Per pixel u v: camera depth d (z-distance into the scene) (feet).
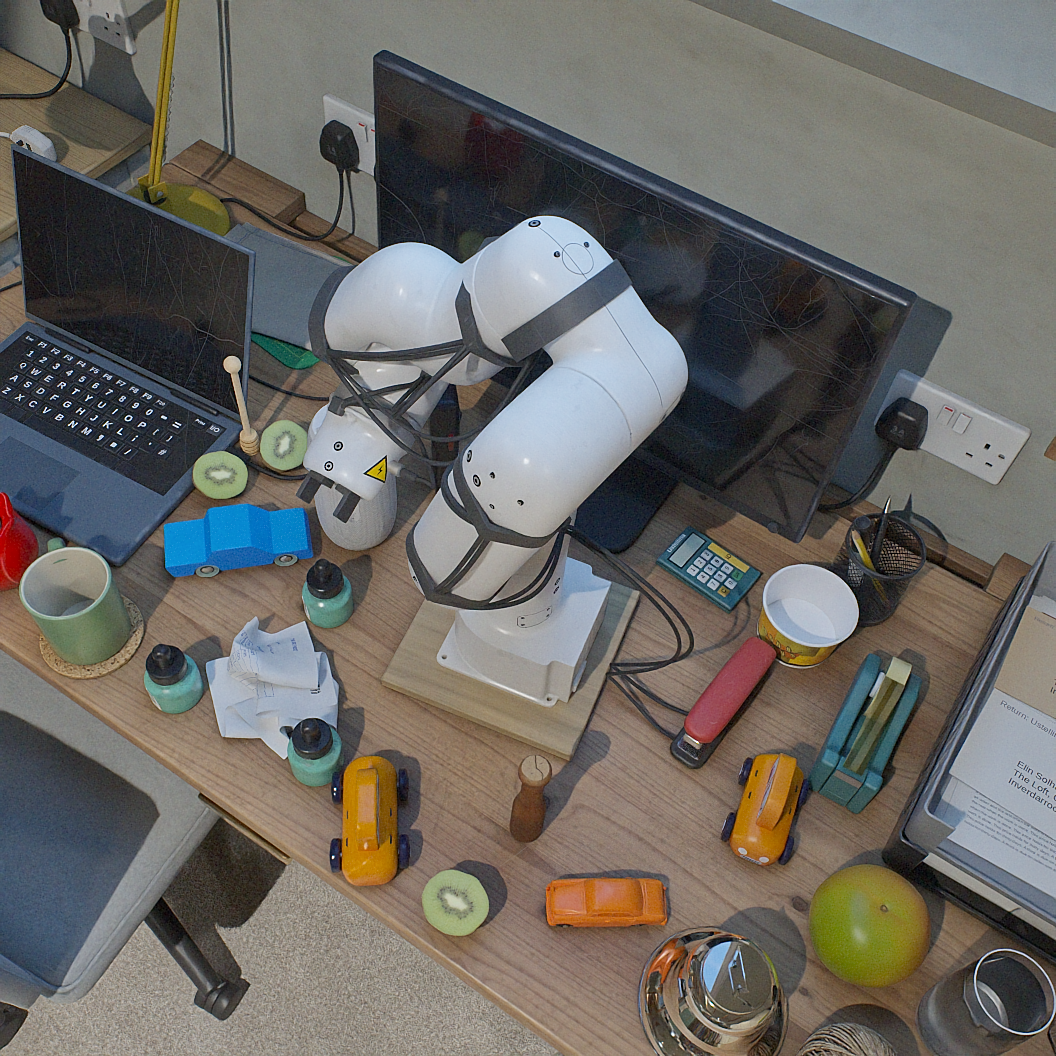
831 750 3.432
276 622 3.788
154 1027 5.273
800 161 3.526
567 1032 3.112
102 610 3.449
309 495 3.070
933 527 4.291
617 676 3.756
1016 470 3.882
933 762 3.420
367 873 3.215
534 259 2.358
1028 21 2.663
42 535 3.924
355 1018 5.351
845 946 3.046
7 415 4.147
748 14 3.166
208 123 5.117
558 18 3.668
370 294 2.675
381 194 3.756
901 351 3.808
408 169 3.607
